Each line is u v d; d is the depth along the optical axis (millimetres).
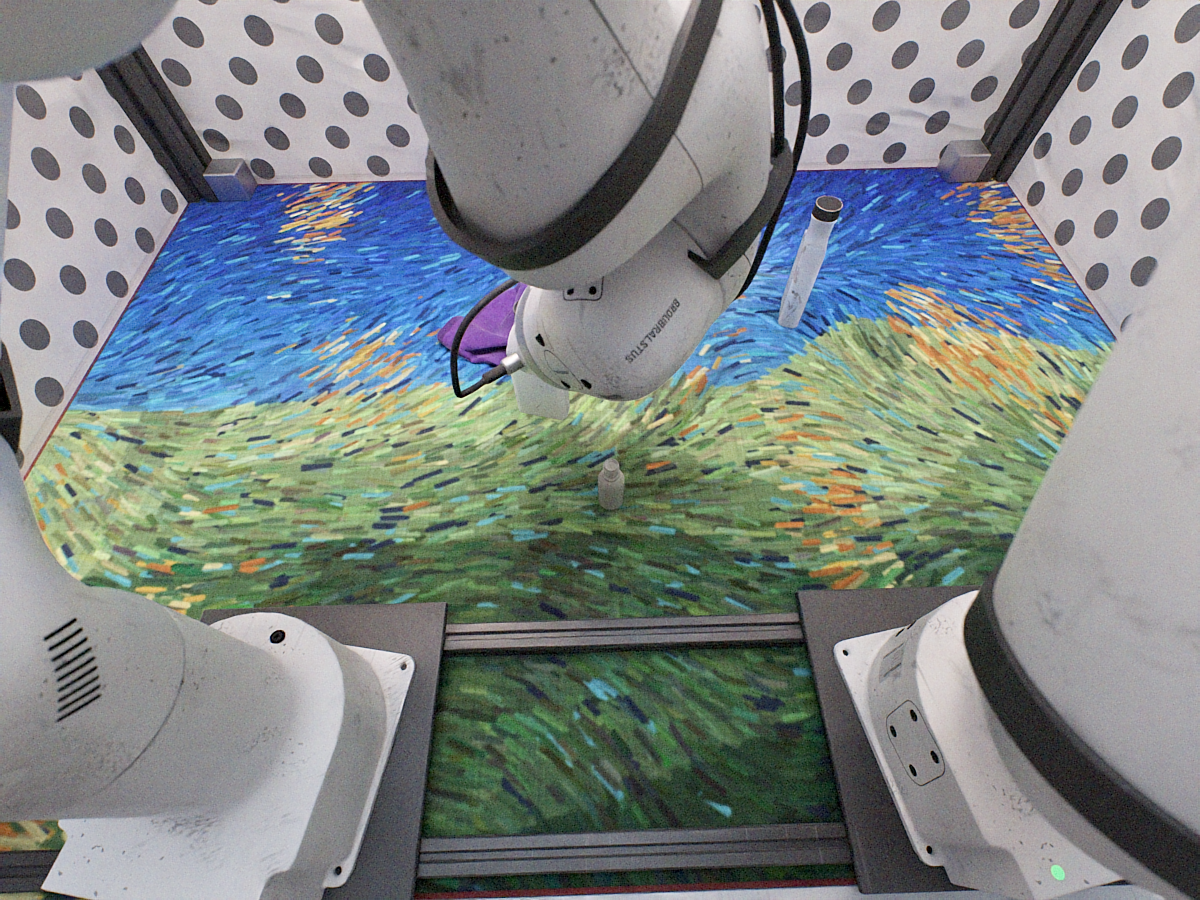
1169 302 87
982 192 708
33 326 511
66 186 547
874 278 625
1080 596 108
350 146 694
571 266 192
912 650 320
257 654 281
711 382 548
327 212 698
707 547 456
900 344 572
